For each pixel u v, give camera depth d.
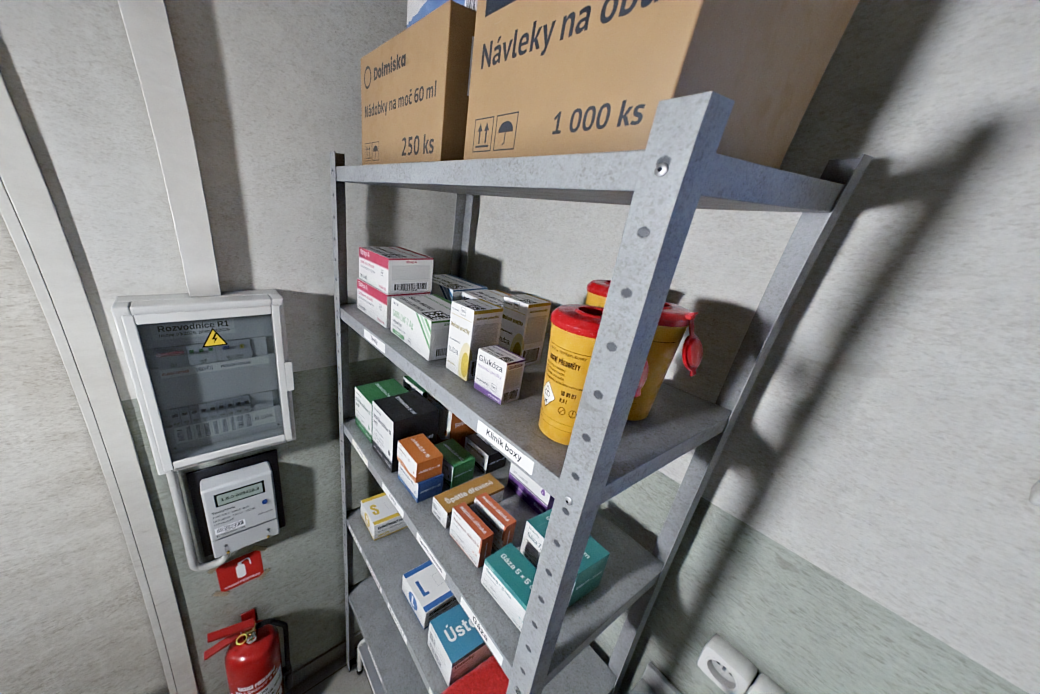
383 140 0.735
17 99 0.633
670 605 0.798
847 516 0.556
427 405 0.956
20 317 0.815
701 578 0.735
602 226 0.788
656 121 0.280
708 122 0.262
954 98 0.444
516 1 0.440
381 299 0.843
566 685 0.876
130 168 0.720
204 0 0.699
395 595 1.030
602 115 0.374
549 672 0.562
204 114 0.748
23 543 0.973
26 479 0.925
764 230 0.575
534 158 0.381
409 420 0.899
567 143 0.410
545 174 0.373
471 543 0.709
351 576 1.426
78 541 1.035
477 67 0.507
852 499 0.548
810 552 0.596
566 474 0.408
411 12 0.735
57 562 1.029
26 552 0.984
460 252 1.149
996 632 0.482
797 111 0.449
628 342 0.325
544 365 0.722
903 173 0.473
